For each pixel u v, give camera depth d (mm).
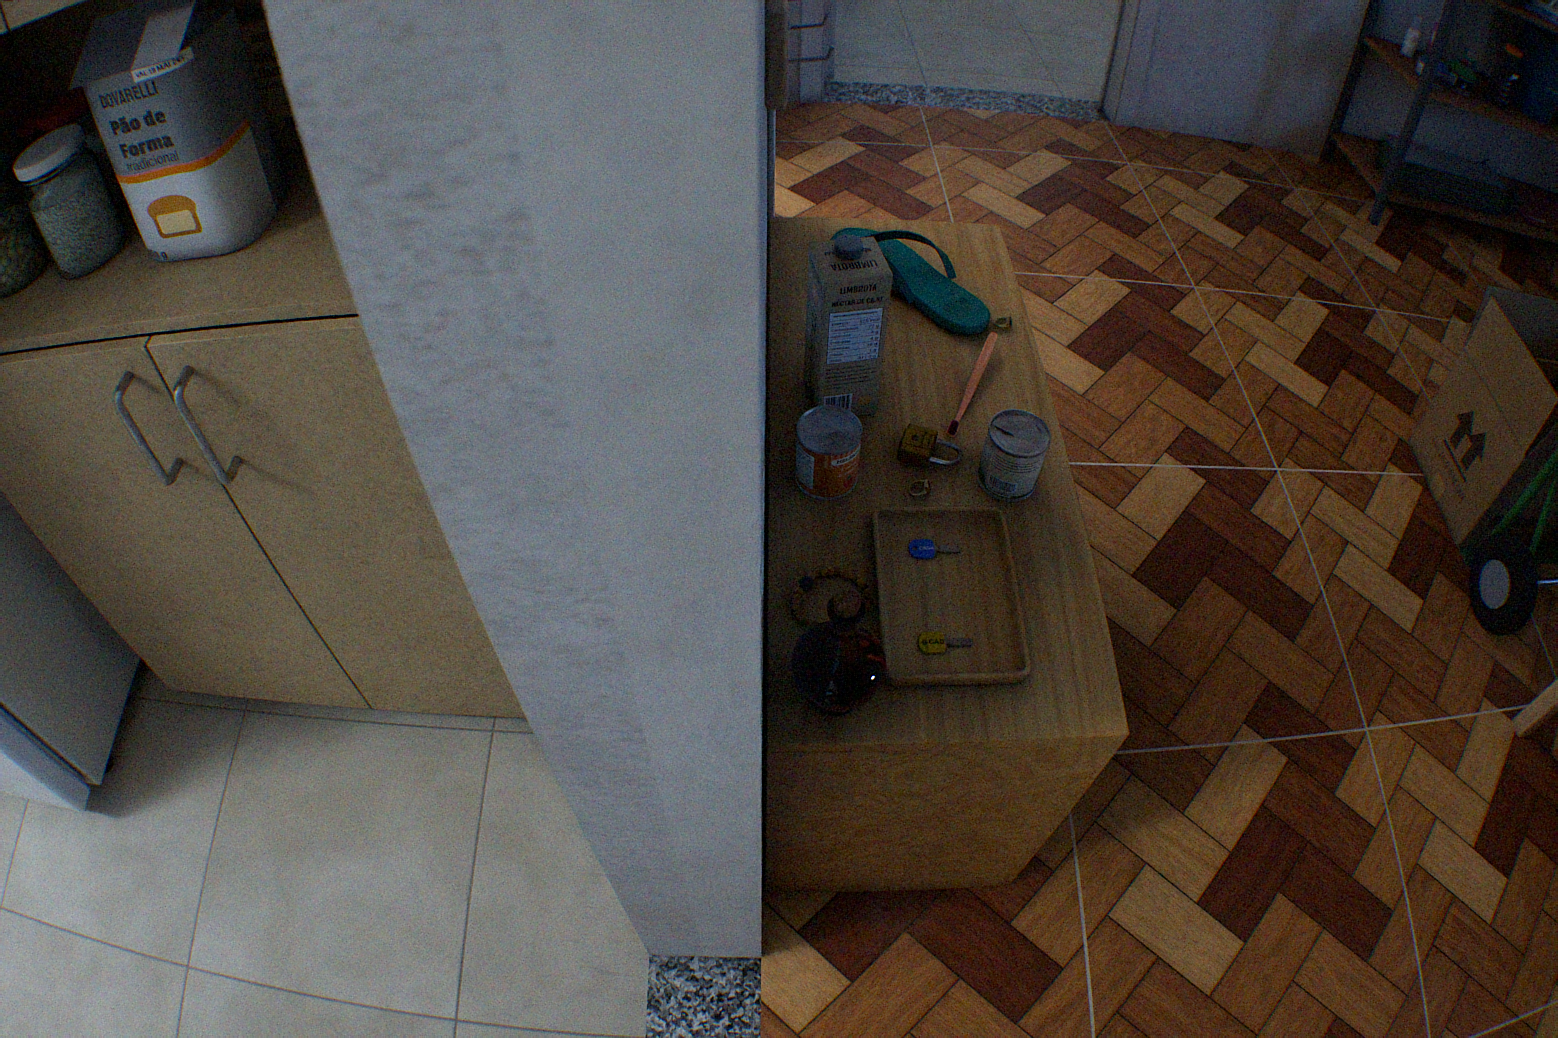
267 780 1298
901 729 832
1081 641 885
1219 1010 1072
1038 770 882
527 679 542
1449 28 1749
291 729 1356
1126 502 1638
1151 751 1333
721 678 535
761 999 1123
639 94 259
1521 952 1038
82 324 733
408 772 1320
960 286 1225
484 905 1197
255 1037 1042
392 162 274
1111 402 1798
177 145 675
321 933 1153
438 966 1137
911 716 840
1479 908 1103
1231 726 1352
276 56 815
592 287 318
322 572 1016
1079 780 908
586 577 457
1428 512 1622
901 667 866
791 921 1192
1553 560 1529
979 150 2412
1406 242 2274
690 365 348
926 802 943
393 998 1102
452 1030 1081
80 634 1205
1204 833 1244
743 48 247
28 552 1079
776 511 987
